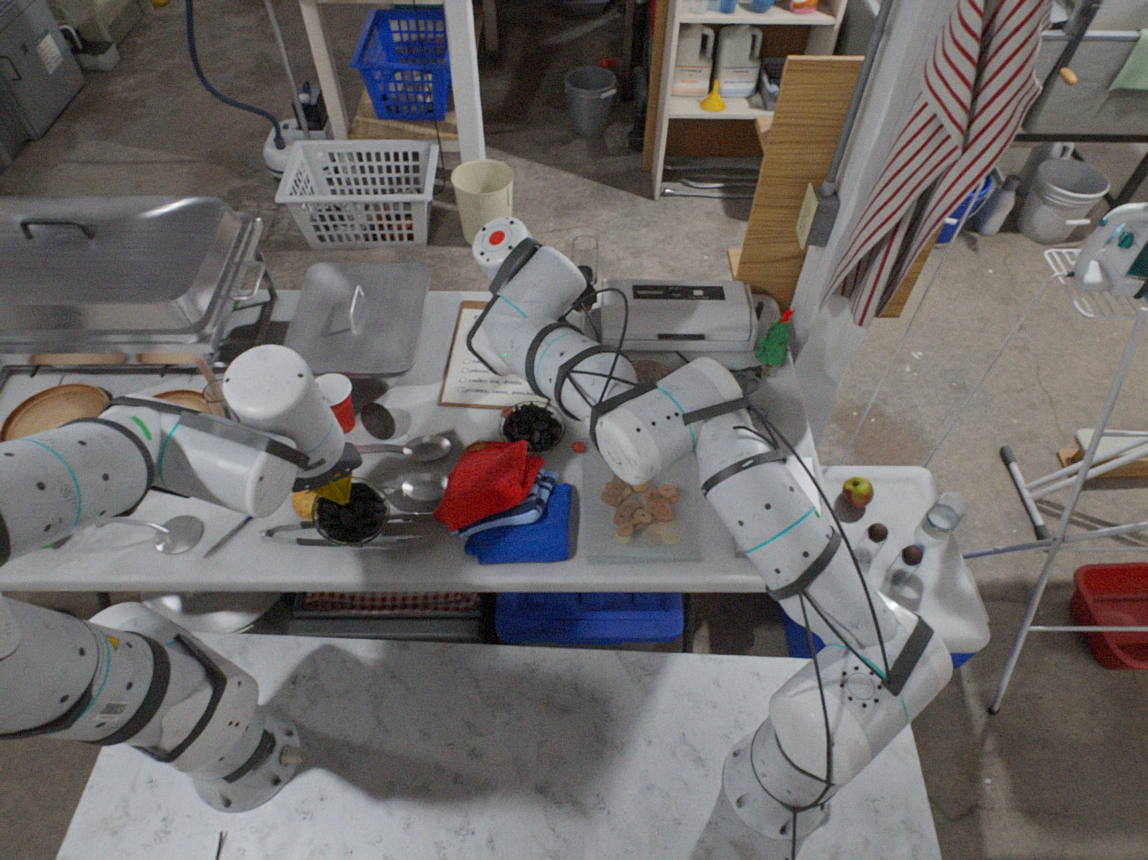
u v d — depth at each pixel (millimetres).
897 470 1907
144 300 1273
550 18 4375
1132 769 1825
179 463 843
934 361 2678
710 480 912
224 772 1035
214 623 1708
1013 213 3240
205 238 1376
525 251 1209
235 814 1124
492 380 1560
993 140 1157
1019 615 2073
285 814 1125
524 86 3872
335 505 1271
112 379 1555
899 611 891
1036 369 2660
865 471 1903
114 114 3647
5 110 3342
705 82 2985
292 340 1475
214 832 1109
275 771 1132
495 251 1221
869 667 833
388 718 1214
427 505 1373
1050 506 2299
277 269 2943
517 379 1563
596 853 1098
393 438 1469
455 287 2891
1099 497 2322
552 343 1055
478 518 1295
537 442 1399
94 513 735
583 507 1375
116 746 1182
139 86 3819
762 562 899
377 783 1153
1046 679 1961
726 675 1266
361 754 1179
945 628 1642
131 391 1535
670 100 3013
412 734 1199
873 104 1303
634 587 1300
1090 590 2085
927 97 1161
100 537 1322
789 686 857
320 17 2767
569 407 1017
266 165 3392
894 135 1297
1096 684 1955
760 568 909
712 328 1581
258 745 1070
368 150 3042
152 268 1303
